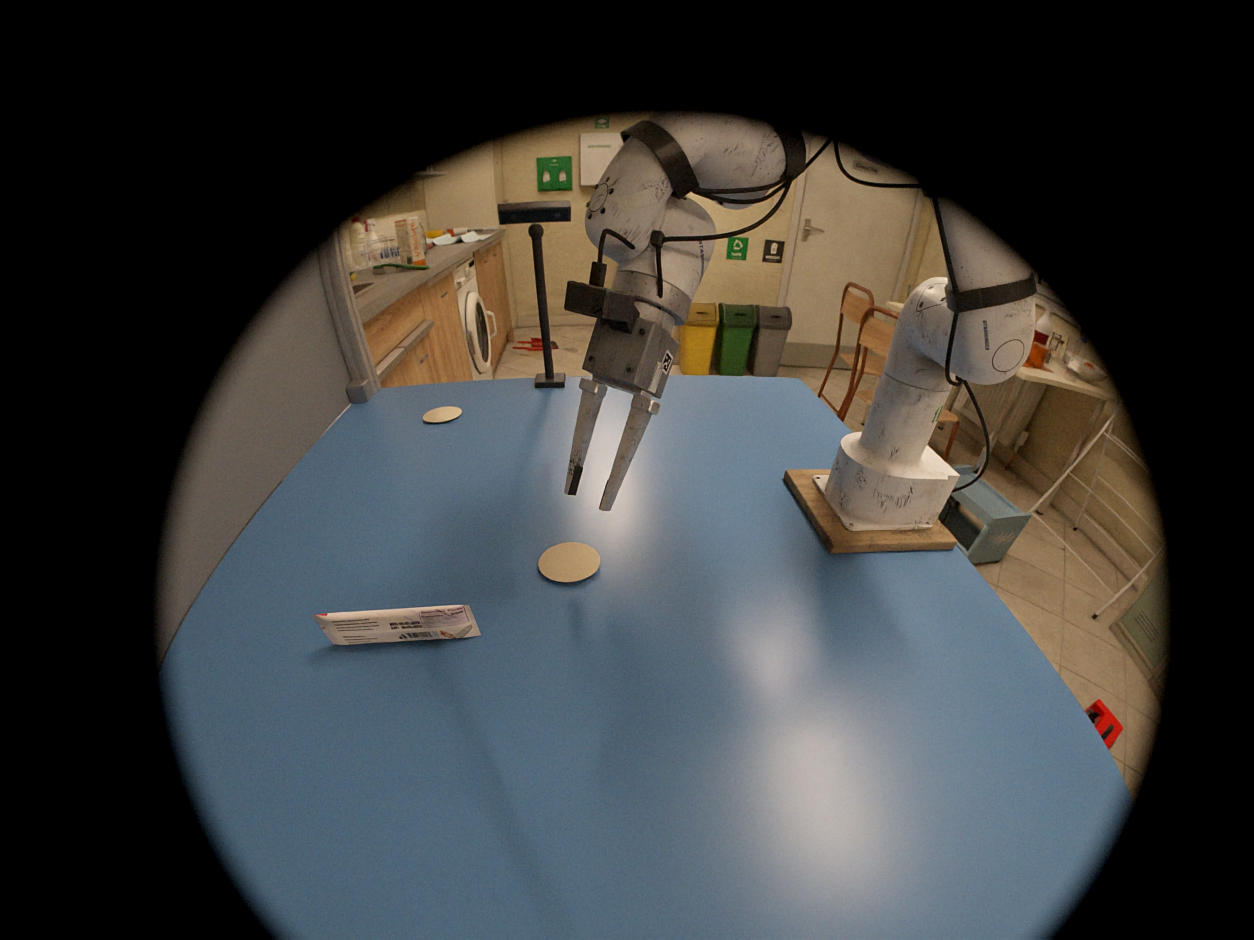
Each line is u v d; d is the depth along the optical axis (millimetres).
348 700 370
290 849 281
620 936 265
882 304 3204
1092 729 377
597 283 335
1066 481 2170
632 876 291
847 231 2789
